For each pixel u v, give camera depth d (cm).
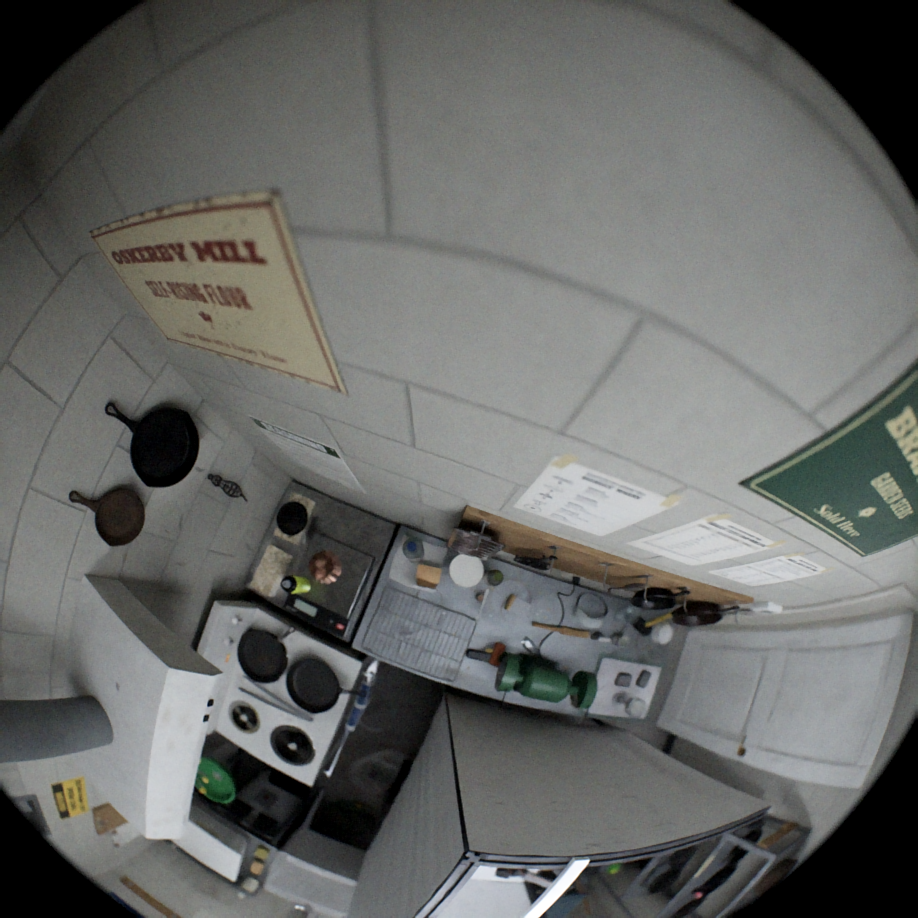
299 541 147.8
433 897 22.7
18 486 30.7
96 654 43.9
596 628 128.3
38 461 36.1
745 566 50.3
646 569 74.0
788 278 10.4
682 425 27.5
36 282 23.3
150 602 79.8
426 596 135.1
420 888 27.3
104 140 10.2
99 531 55.5
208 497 103.1
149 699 42.4
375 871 55.7
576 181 13.5
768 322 13.9
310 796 138.7
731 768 86.5
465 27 6.3
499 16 5.2
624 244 15.8
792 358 14.5
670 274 15.9
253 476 128.1
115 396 55.5
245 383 61.9
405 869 39.9
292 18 5.1
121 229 24.4
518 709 185.3
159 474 74.4
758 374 17.8
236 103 11.2
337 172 17.2
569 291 21.0
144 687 43.4
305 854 78.6
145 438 68.1
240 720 105.3
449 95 10.7
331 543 142.2
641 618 124.6
